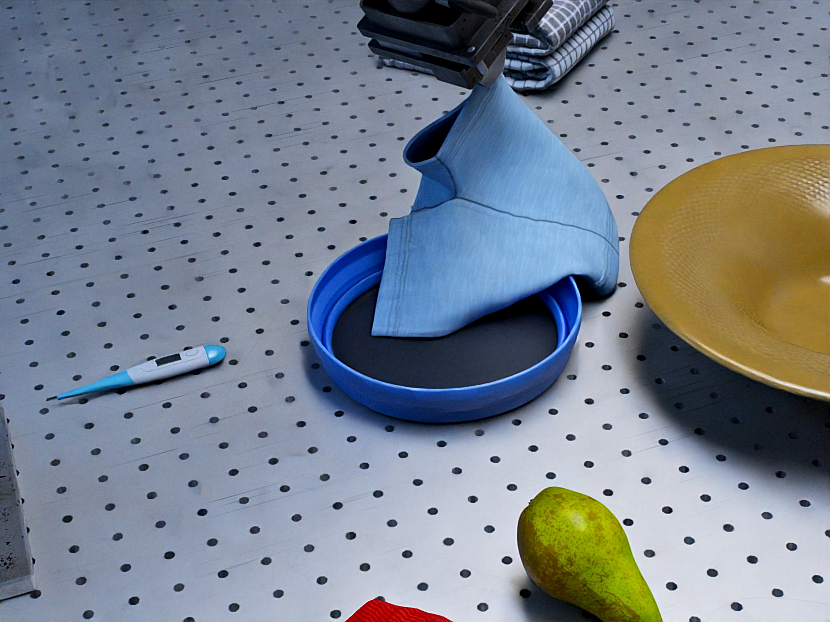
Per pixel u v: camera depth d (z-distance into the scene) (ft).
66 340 2.997
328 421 2.748
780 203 2.994
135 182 3.515
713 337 2.565
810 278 2.984
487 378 2.813
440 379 2.815
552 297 2.979
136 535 2.519
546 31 3.657
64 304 3.104
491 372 2.827
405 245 3.022
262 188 3.486
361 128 3.689
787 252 2.976
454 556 2.445
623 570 2.249
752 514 2.496
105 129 3.744
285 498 2.579
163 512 2.563
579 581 2.238
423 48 2.653
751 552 2.423
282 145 3.634
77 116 3.810
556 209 3.058
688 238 2.854
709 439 2.659
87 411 2.804
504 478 2.597
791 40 3.996
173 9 4.352
